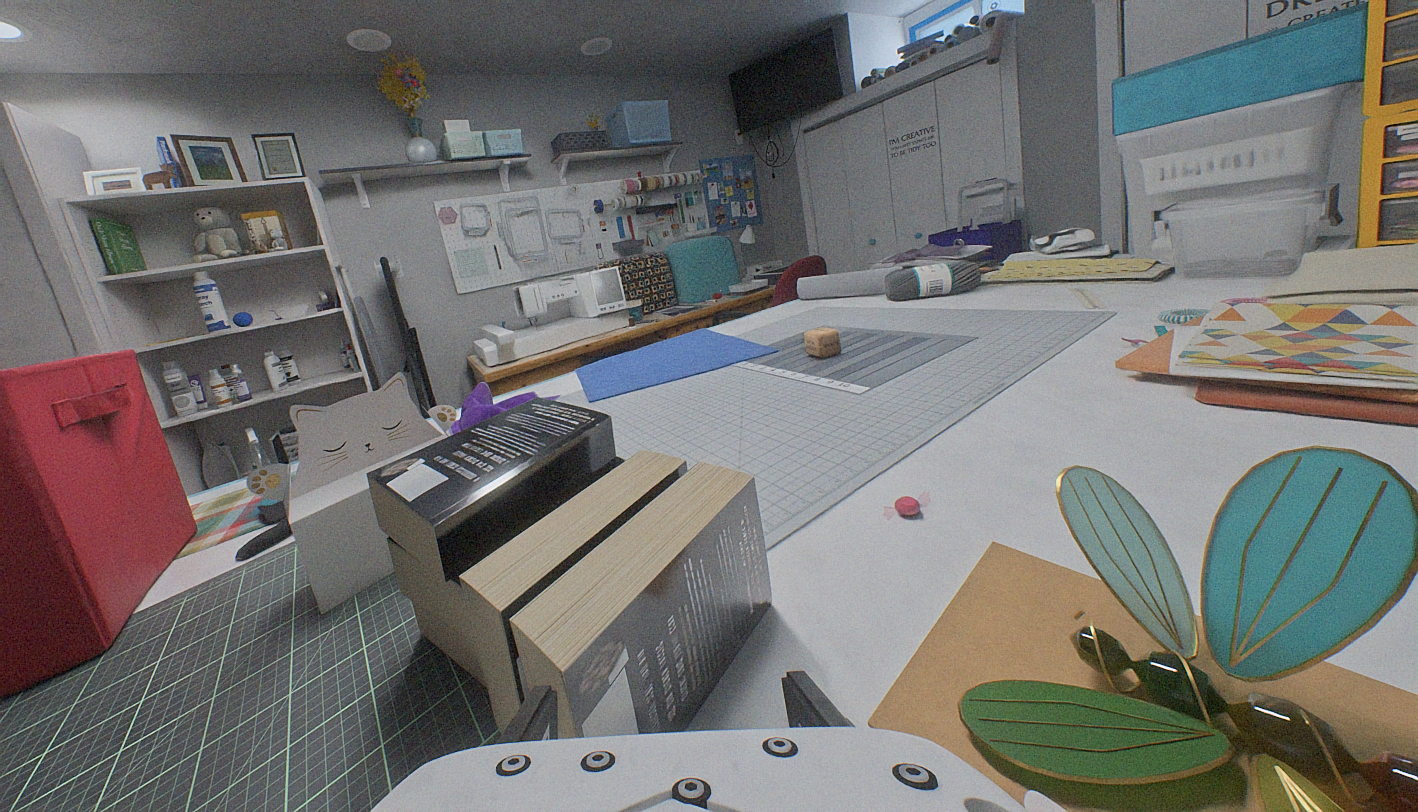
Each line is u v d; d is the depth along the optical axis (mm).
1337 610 177
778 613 307
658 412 718
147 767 285
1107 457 397
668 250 2961
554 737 126
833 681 255
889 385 639
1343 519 182
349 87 2258
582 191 2855
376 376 2374
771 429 577
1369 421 374
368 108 2301
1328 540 184
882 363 727
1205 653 229
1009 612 271
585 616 208
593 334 2322
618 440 641
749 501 293
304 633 378
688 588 244
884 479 430
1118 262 964
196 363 2019
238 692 330
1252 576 199
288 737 286
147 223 1923
